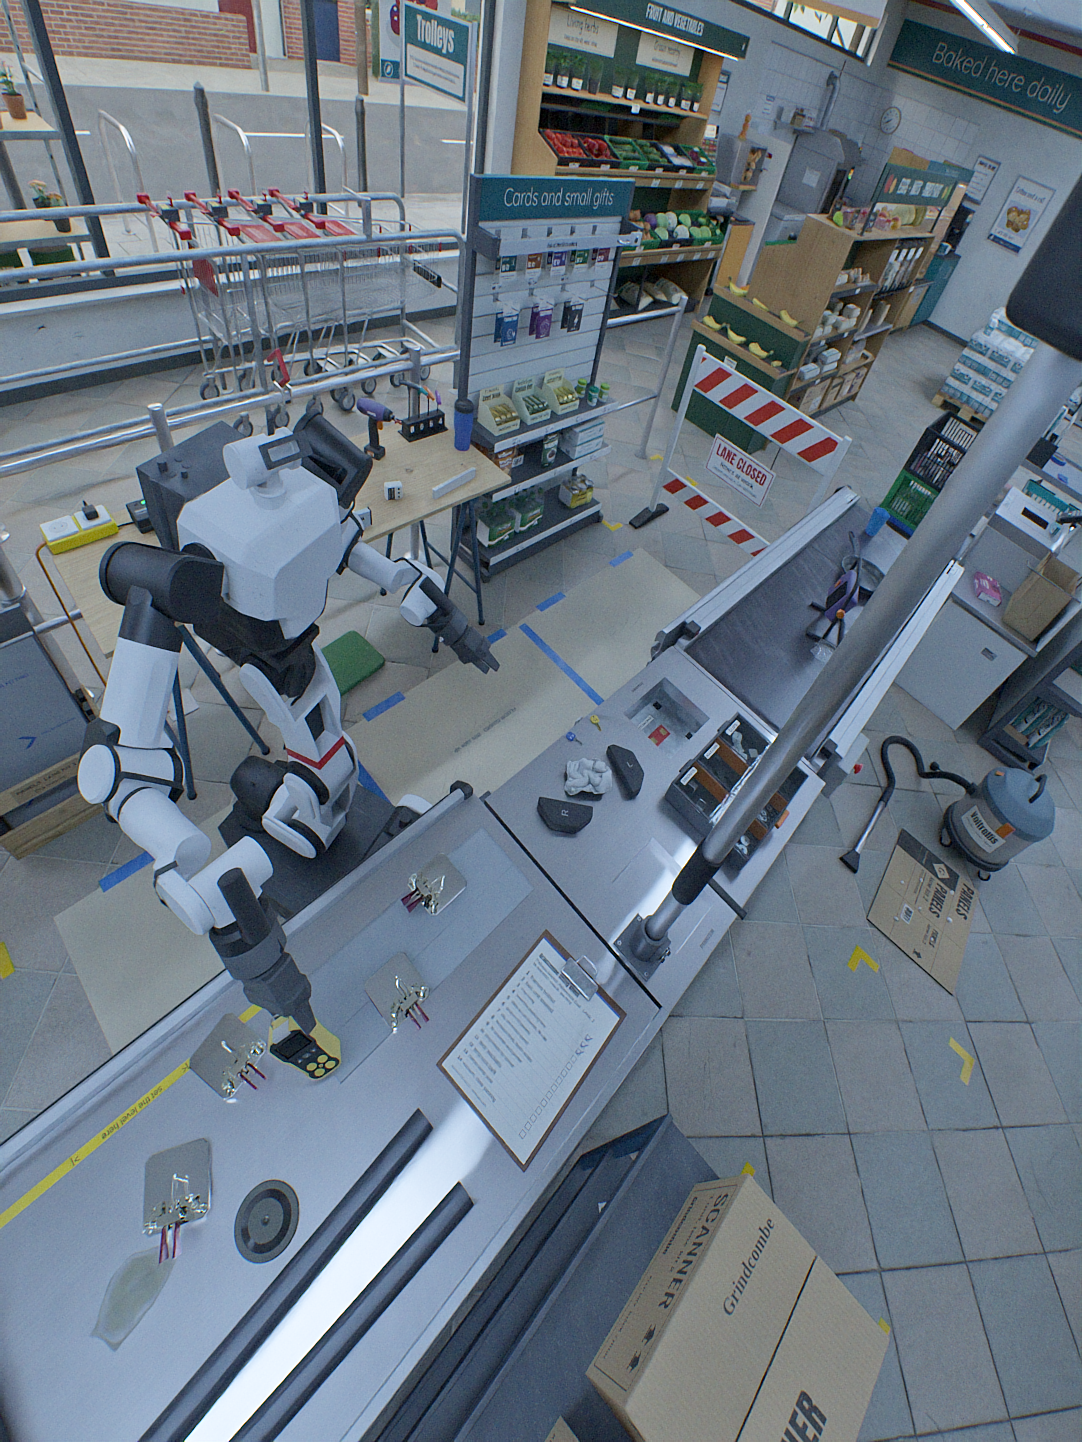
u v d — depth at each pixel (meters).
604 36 4.594
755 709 1.730
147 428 1.793
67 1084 1.537
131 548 0.882
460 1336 1.297
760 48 5.961
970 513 0.476
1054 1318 1.667
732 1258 0.743
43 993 1.647
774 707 1.746
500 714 2.617
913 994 2.225
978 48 7.156
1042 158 7.201
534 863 1.316
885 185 3.657
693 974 1.220
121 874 1.887
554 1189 1.643
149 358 3.620
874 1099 1.963
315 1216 0.869
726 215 6.442
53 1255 0.776
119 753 0.833
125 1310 0.761
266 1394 0.745
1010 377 6.013
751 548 3.375
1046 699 2.871
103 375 3.476
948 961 2.332
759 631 1.946
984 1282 1.694
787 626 1.996
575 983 1.146
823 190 7.385
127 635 0.850
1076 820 2.994
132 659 0.850
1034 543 2.888
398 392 4.139
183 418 1.860
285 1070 0.974
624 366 5.252
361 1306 0.789
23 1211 0.795
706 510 3.483
